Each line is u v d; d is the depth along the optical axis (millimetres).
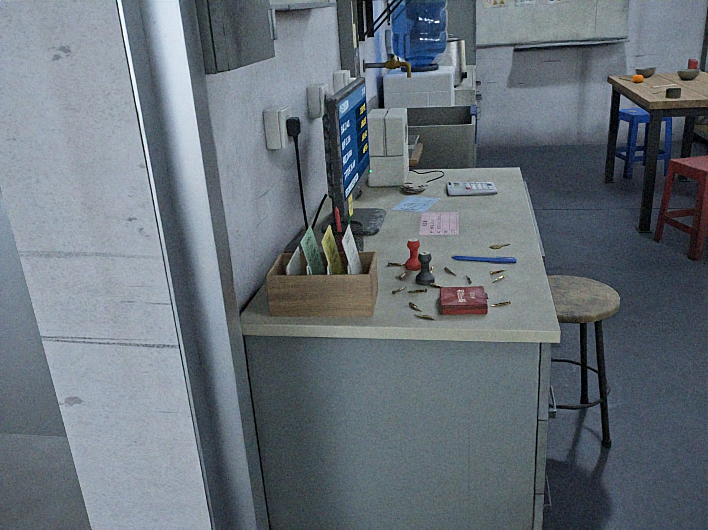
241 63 986
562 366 2459
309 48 1871
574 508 1785
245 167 1355
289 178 1676
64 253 1024
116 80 906
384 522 1395
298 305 1259
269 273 1257
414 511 1371
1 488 2011
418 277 1373
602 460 1959
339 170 1514
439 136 2580
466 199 1929
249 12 1020
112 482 1188
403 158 2069
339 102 1486
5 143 970
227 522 1244
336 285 1234
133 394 1105
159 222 977
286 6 1586
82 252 1018
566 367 2451
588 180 4809
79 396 1126
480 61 5825
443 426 1282
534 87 5831
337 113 1470
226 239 1019
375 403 1288
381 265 1488
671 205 4151
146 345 1064
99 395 1118
